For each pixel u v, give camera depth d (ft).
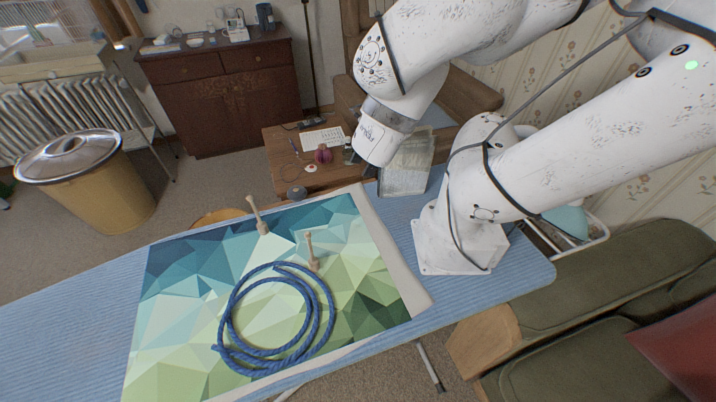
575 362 2.670
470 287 1.624
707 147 0.631
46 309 1.604
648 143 0.643
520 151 0.812
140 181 5.688
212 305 1.586
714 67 0.541
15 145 6.591
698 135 0.604
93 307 1.604
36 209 6.233
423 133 1.829
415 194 2.154
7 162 6.608
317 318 1.492
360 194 2.173
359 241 1.863
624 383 2.529
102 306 1.607
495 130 0.983
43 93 5.897
